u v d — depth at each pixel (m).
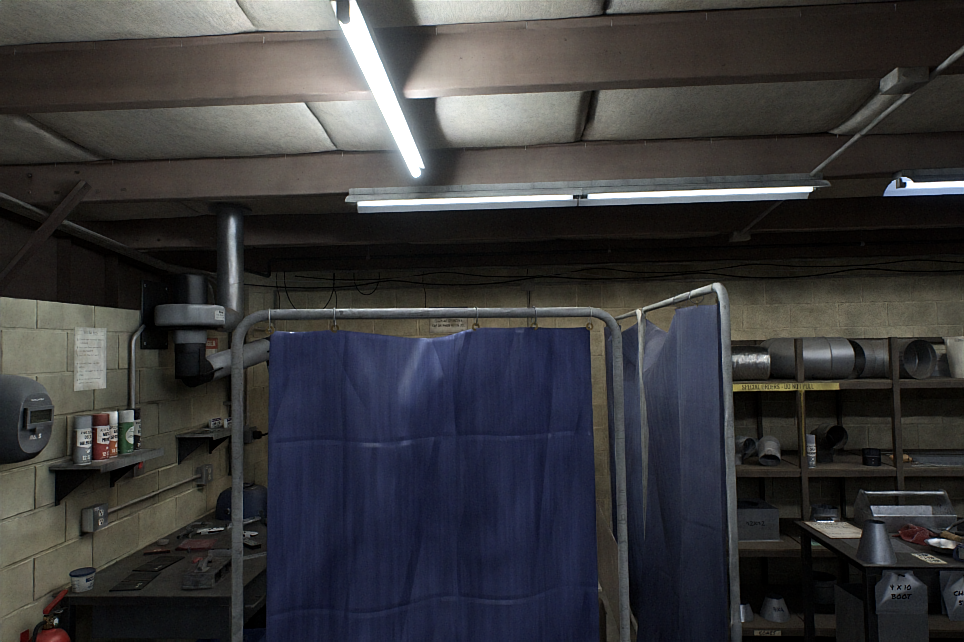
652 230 4.155
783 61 2.195
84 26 2.118
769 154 3.192
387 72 2.104
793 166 3.182
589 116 2.844
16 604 2.492
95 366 2.968
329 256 5.080
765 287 4.873
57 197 3.408
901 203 4.067
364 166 3.314
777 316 4.858
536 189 3.150
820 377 4.203
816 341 4.199
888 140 3.160
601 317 1.785
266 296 5.105
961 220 4.041
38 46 2.324
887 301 4.815
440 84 2.265
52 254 3.973
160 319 3.284
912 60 2.169
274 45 2.307
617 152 3.238
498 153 3.274
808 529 3.315
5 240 3.616
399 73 2.275
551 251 4.798
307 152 3.199
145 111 2.681
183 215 4.147
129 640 3.187
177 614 2.684
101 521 2.906
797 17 2.198
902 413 4.777
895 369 4.021
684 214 4.146
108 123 2.781
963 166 3.133
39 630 2.605
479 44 2.262
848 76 2.222
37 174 3.420
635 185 3.155
